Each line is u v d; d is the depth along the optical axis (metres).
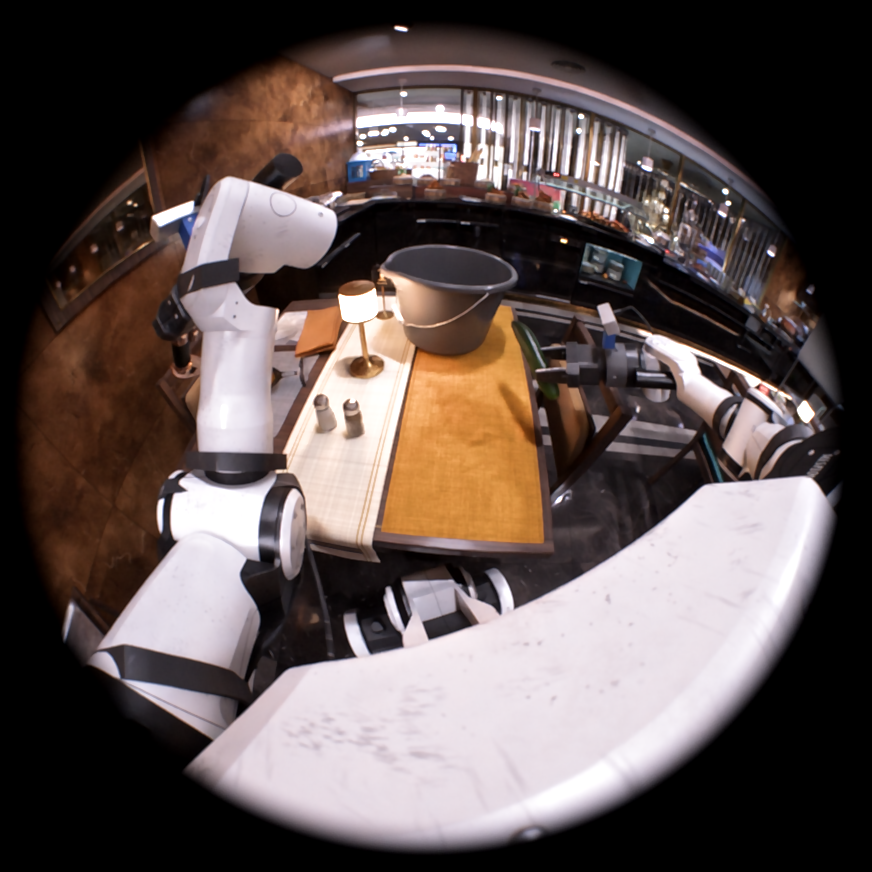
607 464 1.517
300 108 0.987
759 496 0.058
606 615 0.054
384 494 0.578
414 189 2.158
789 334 1.844
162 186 0.495
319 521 0.533
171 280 0.802
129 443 0.737
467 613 0.484
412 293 0.675
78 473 0.462
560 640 0.052
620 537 1.243
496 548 0.511
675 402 1.879
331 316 0.939
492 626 0.065
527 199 1.909
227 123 0.580
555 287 2.513
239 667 0.115
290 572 0.203
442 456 0.634
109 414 0.618
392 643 0.843
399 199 2.057
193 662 0.080
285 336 0.928
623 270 2.415
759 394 0.213
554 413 0.848
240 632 0.132
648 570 0.062
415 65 0.939
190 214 0.180
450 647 0.060
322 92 1.058
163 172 0.454
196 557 0.149
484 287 0.616
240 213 0.139
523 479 0.599
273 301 1.533
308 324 0.932
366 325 0.952
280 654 0.905
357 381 0.776
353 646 0.826
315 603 1.072
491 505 0.564
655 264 1.984
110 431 0.629
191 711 0.057
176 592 0.112
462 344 0.785
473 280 0.863
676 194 1.682
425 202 1.993
